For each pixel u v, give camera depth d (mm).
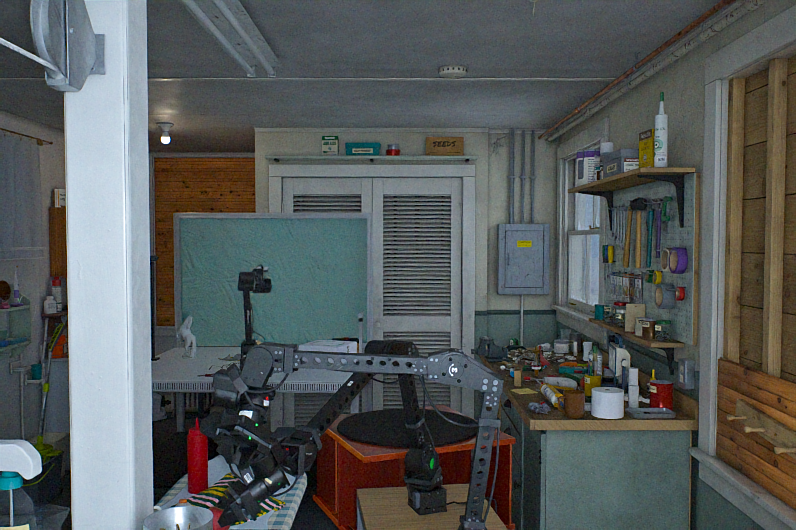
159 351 6688
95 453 1120
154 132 5374
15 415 4641
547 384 3152
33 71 3438
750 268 2500
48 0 910
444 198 5176
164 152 6587
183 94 3976
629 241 3458
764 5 2283
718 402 2610
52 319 5025
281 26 2712
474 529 1495
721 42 2587
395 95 3998
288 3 2449
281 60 3224
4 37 2863
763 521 2252
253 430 1443
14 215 4426
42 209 4810
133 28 1122
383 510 2161
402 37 2857
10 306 4374
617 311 3449
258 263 5114
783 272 2286
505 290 5161
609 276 3798
